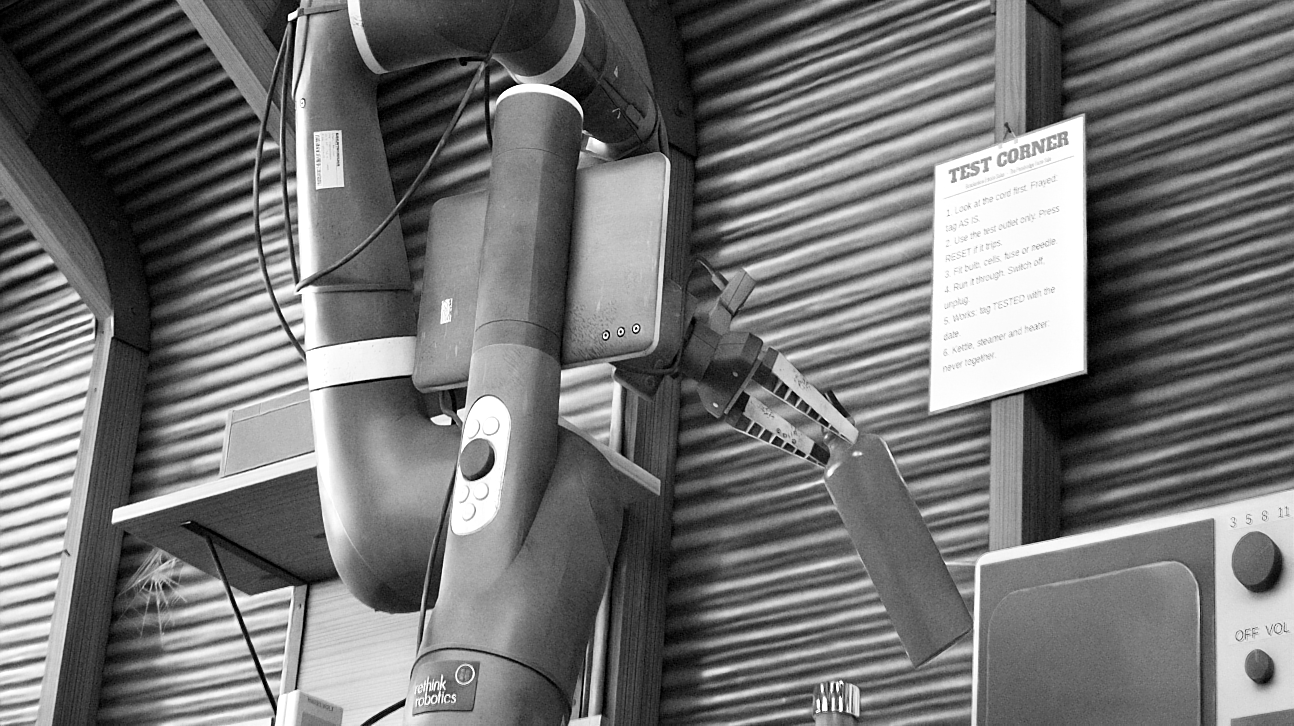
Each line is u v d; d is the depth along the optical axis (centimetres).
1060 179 297.5
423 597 213.7
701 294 346.6
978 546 298.4
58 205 423.6
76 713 402.0
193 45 405.3
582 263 221.0
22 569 435.4
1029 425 289.9
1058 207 296.2
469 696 199.4
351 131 231.0
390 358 227.8
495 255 219.7
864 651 304.3
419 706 201.3
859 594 308.1
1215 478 278.4
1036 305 293.1
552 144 223.5
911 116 331.0
